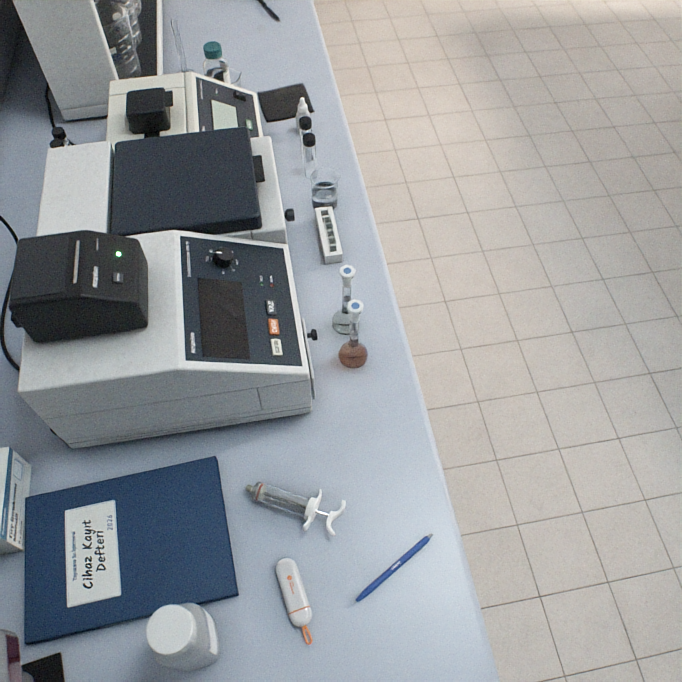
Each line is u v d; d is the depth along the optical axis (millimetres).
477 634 792
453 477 1827
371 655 779
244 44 1491
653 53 2991
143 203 929
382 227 2356
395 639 789
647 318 2134
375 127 2669
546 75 2880
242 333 839
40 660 768
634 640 1584
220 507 867
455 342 2080
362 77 2861
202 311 835
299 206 1198
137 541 841
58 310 738
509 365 2032
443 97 2783
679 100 2792
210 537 845
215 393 847
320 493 877
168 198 935
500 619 1615
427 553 848
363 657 777
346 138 1305
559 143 2620
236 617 803
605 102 2775
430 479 905
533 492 1802
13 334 1039
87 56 1209
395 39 3030
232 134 1014
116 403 821
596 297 2182
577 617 1616
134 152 991
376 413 962
